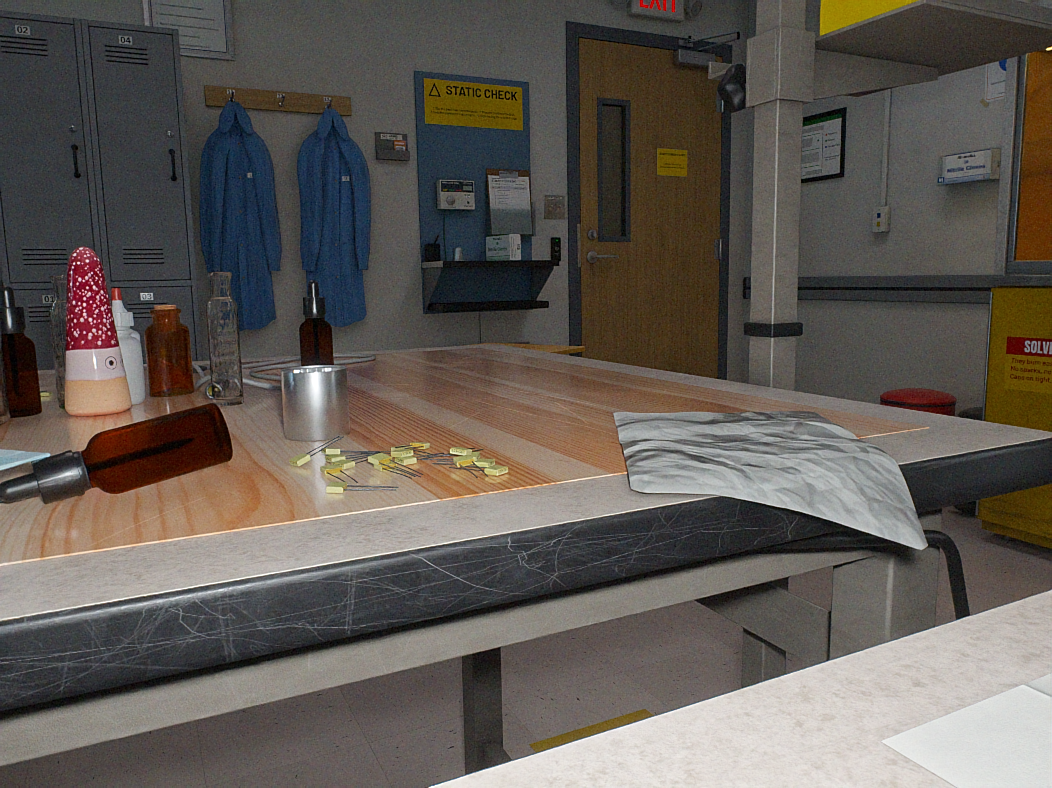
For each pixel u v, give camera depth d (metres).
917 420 0.566
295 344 3.506
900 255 3.648
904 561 0.528
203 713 0.347
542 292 4.020
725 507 0.383
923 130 3.491
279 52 3.330
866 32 0.699
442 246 3.742
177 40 2.746
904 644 0.226
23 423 0.617
